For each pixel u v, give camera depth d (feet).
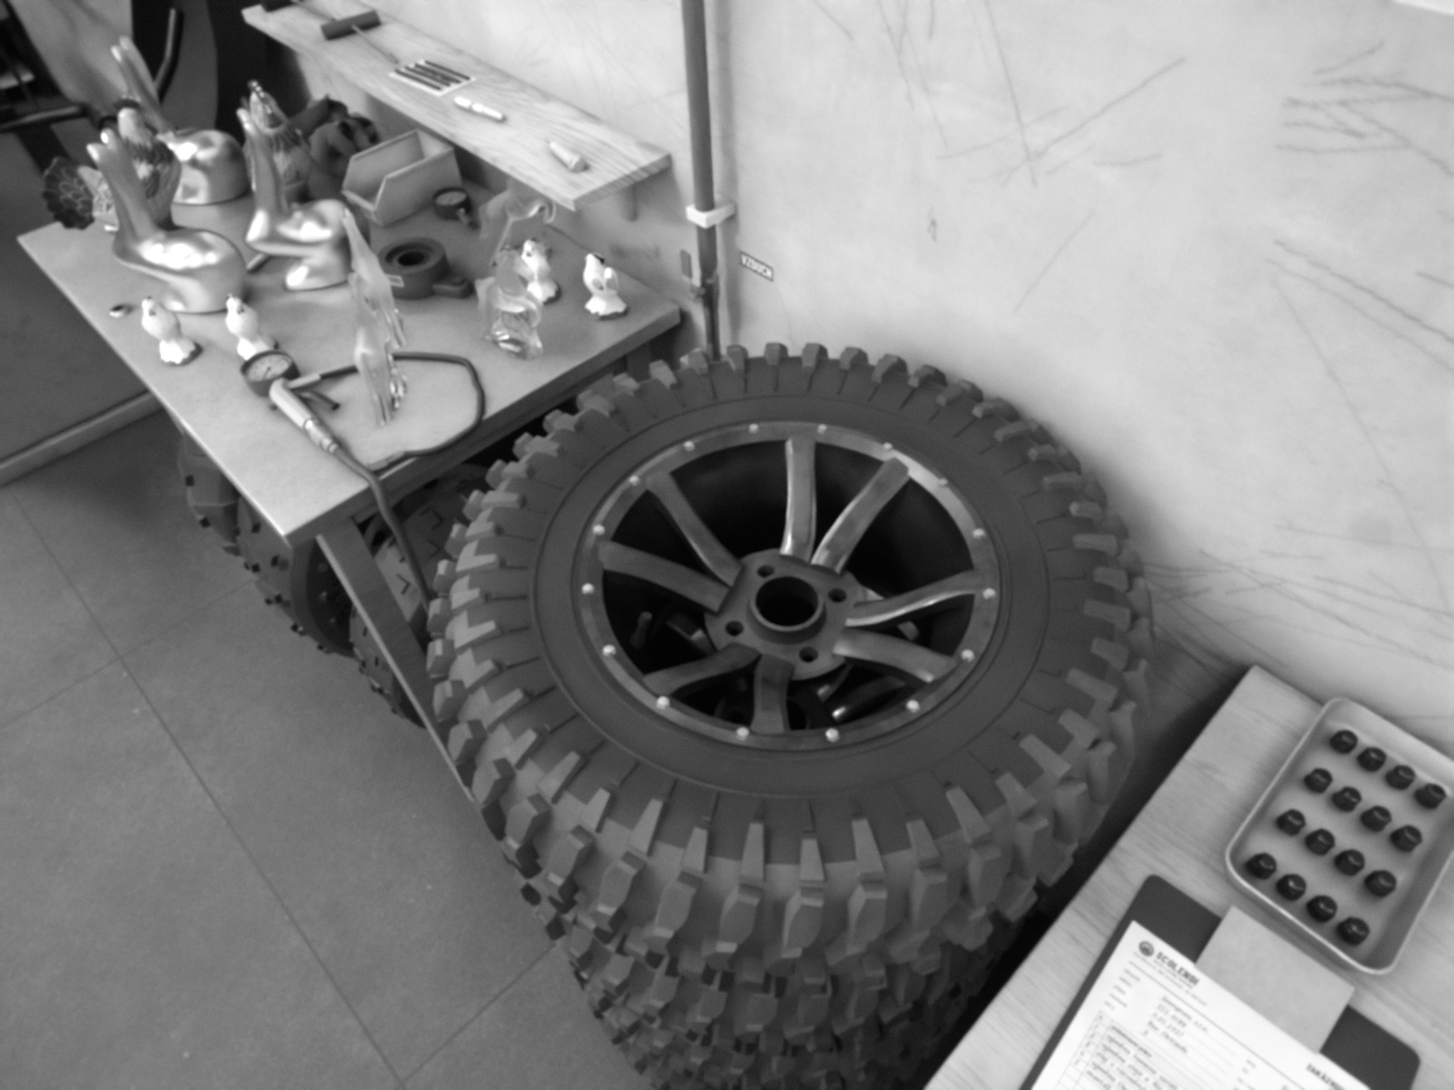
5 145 6.696
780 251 3.751
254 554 5.255
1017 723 2.402
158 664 6.652
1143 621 2.603
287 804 5.933
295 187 4.804
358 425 3.894
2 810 5.942
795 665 2.868
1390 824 2.710
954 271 3.154
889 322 3.527
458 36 4.588
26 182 6.901
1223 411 2.715
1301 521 2.733
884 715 2.467
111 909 5.516
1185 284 2.578
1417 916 2.452
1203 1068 2.336
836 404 3.257
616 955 2.811
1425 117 1.973
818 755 2.392
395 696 5.181
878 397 3.250
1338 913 2.549
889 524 3.156
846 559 3.073
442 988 5.195
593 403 3.212
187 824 5.856
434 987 5.200
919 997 3.034
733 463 3.211
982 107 2.723
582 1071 4.913
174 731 6.293
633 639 2.795
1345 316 2.318
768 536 3.427
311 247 4.377
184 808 5.927
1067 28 2.413
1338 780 2.803
